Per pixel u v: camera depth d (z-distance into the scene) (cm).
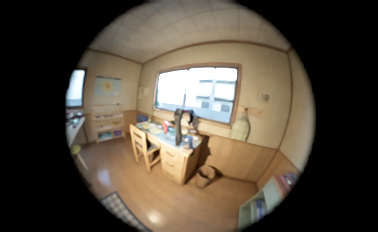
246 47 68.8
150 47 112.3
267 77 65.0
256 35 43.7
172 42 102.7
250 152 87.3
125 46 87.1
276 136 66.3
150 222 24.7
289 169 28.8
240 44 71.8
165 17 43.7
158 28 63.2
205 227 26.5
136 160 115.9
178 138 82.4
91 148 78.9
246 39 60.2
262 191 32.4
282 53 38.7
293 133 41.1
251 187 73.4
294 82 38.1
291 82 43.7
